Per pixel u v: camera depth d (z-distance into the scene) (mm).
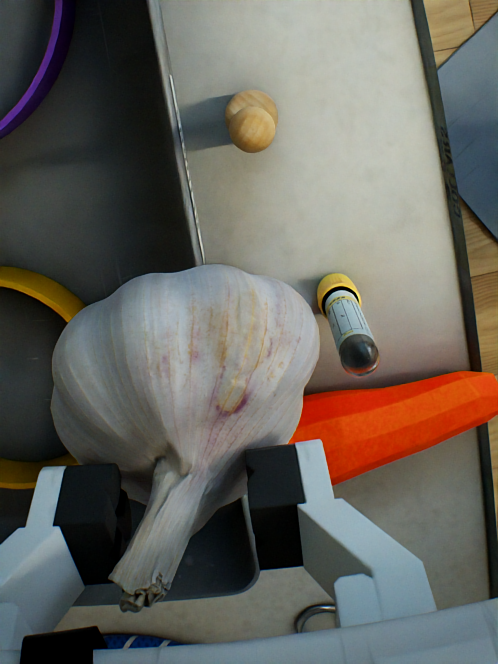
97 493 117
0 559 103
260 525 112
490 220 1083
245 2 283
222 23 284
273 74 287
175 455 124
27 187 293
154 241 295
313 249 296
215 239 297
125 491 131
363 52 284
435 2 1052
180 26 285
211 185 294
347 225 294
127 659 77
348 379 304
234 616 324
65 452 310
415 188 291
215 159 292
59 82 287
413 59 284
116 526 121
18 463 309
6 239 297
